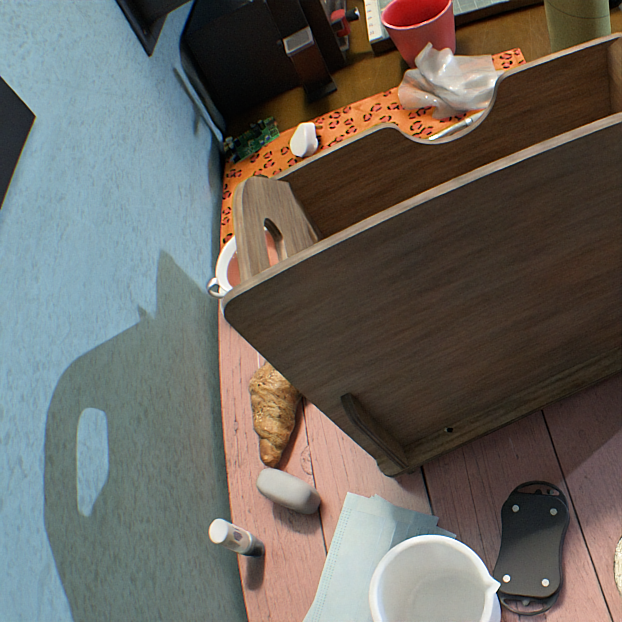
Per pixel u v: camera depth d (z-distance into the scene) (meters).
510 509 0.595
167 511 0.522
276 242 0.483
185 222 0.717
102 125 0.516
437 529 0.609
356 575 0.581
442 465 0.639
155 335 0.589
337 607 0.568
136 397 0.523
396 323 0.461
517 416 0.623
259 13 0.772
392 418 0.566
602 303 0.567
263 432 0.630
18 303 0.353
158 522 0.499
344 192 0.630
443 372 0.544
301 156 0.828
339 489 0.635
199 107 0.812
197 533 0.564
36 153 0.392
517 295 0.502
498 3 0.923
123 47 0.564
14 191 0.359
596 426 0.646
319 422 0.668
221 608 0.556
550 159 0.396
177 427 0.590
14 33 0.373
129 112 0.582
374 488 0.633
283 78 0.895
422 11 0.884
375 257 0.397
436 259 0.425
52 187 0.416
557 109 0.671
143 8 0.596
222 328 0.731
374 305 0.434
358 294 0.417
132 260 0.565
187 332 0.667
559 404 0.658
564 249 0.480
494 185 0.394
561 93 0.654
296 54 0.832
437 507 0.621
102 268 0.499
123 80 0.566
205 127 0.829
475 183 0.385
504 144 0.680
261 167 0.849
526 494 0.600
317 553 0.607
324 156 0.581
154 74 0.656
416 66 0.893
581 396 0.660
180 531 0.533
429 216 0.390
